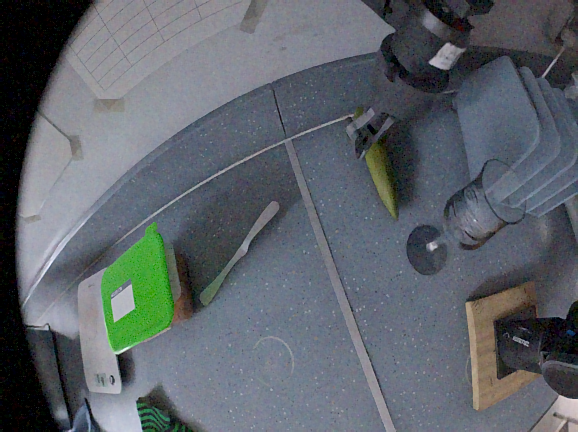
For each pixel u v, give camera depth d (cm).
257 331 28.2
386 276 29.8
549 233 31.1
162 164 25.4
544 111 17.6
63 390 20.8
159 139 24.1
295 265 30.2
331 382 26.6
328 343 27.8
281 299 29.2
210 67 20.2
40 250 17.7
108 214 24.9
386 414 25.3
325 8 19.7
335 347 27.7
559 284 28.7
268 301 29.1
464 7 8.5
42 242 17.3
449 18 10.9
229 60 20.8
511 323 25.0
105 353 24.4
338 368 27.1
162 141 24.7
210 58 19.2
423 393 25.9
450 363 26.8
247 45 20.3
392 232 31.2
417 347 27.5
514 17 23.4
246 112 26.5
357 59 26.8
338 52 26.4
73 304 27.7
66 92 9.0
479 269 29.8
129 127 19.3
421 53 13.5
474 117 30.0
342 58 27.6
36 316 23.5
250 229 31.5
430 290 29.3
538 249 30.4
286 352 27.5
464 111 33.3
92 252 27.9
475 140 30.3
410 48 13.8
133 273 22.5
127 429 22.6
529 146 18.0
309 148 34.6
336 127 35.5
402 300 29.0
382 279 29.7
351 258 30.4
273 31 20.1
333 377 26.8
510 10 22.0
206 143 27.3
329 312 28.8
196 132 24.7
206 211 32.3
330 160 34.0
